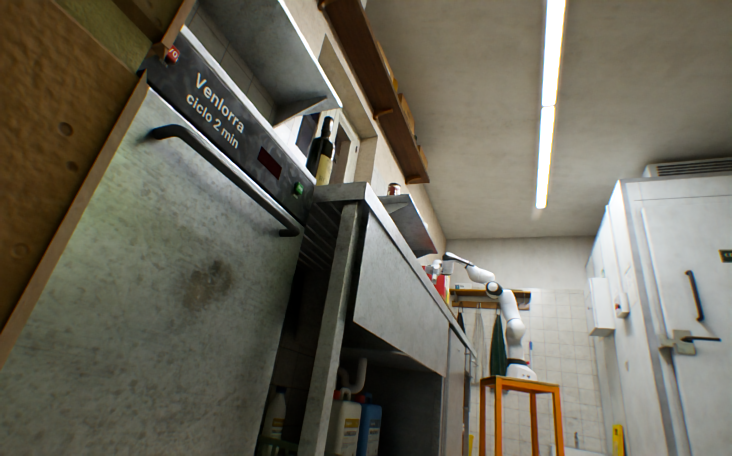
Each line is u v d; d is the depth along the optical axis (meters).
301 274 1.551
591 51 2.315
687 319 2.200
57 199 0.060
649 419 2.334
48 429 0.346
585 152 3.156
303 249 1.262
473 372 2.583
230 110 0.592
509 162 3.449
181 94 0.504
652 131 2.822
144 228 0.446
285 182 0.729
